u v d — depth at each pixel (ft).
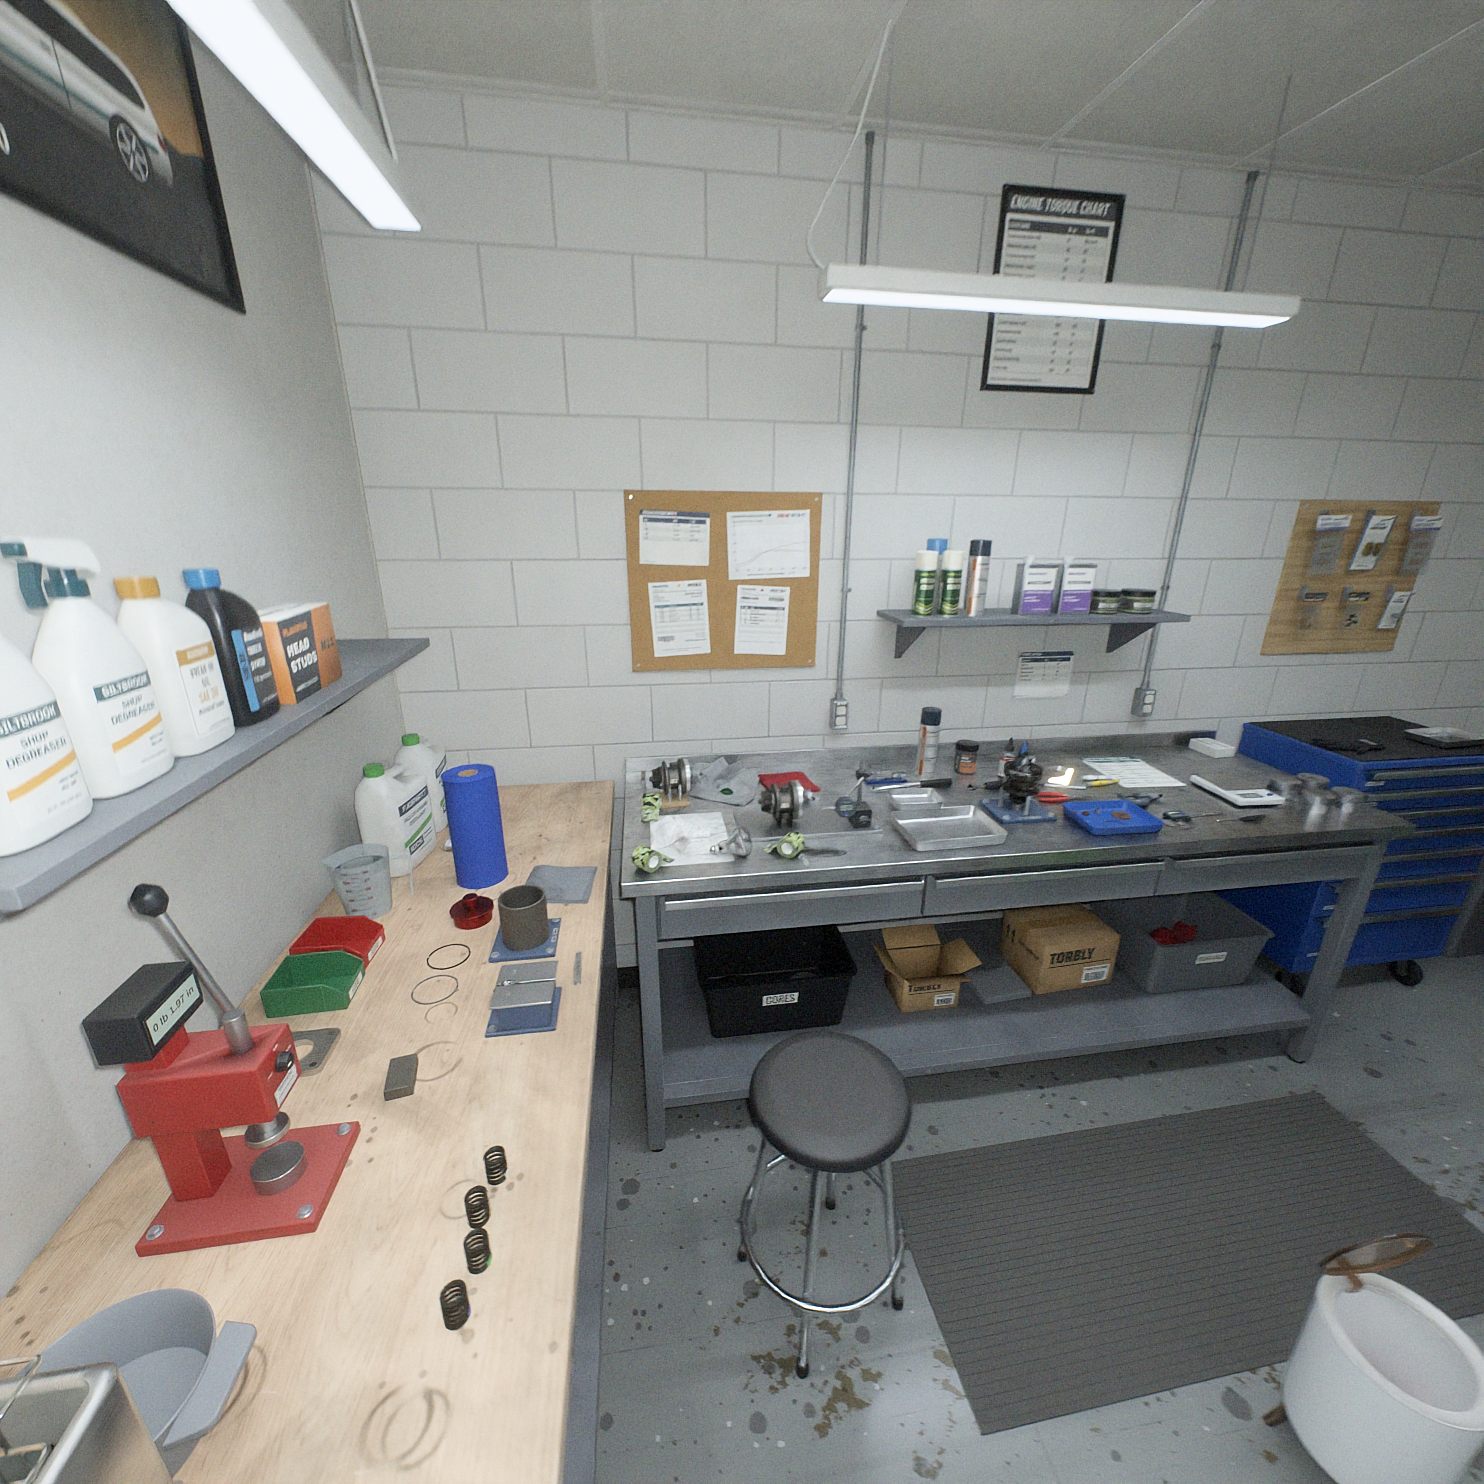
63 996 2.859
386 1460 2.085
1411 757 7.373
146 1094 2.534
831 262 6.216
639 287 6.038
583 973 4.295
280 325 4.891
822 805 6.648
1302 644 8.383
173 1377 2.269
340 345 5.825
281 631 3.478
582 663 7.065
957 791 7.016
